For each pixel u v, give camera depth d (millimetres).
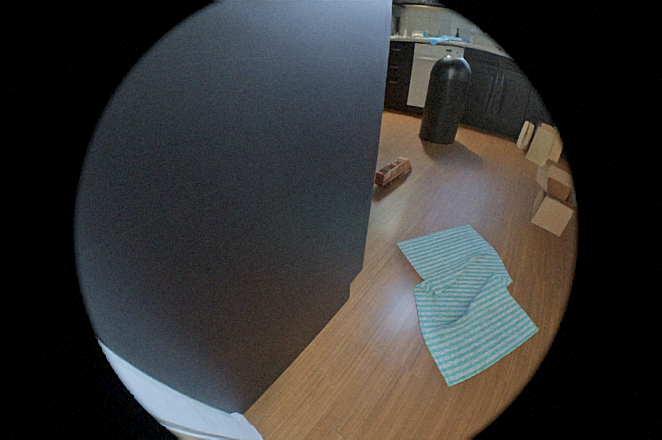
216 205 261
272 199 327
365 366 668
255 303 403
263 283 396
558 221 1031
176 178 212
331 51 288
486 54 1941
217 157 237
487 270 919
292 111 287
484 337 704
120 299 209
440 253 1006
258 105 246
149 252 219
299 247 437
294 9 219
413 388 611
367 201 595
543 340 660
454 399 575
